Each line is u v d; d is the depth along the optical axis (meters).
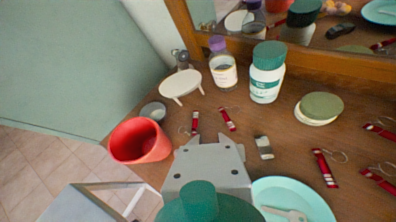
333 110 0.287
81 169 1.273
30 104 0.465
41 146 1.510
